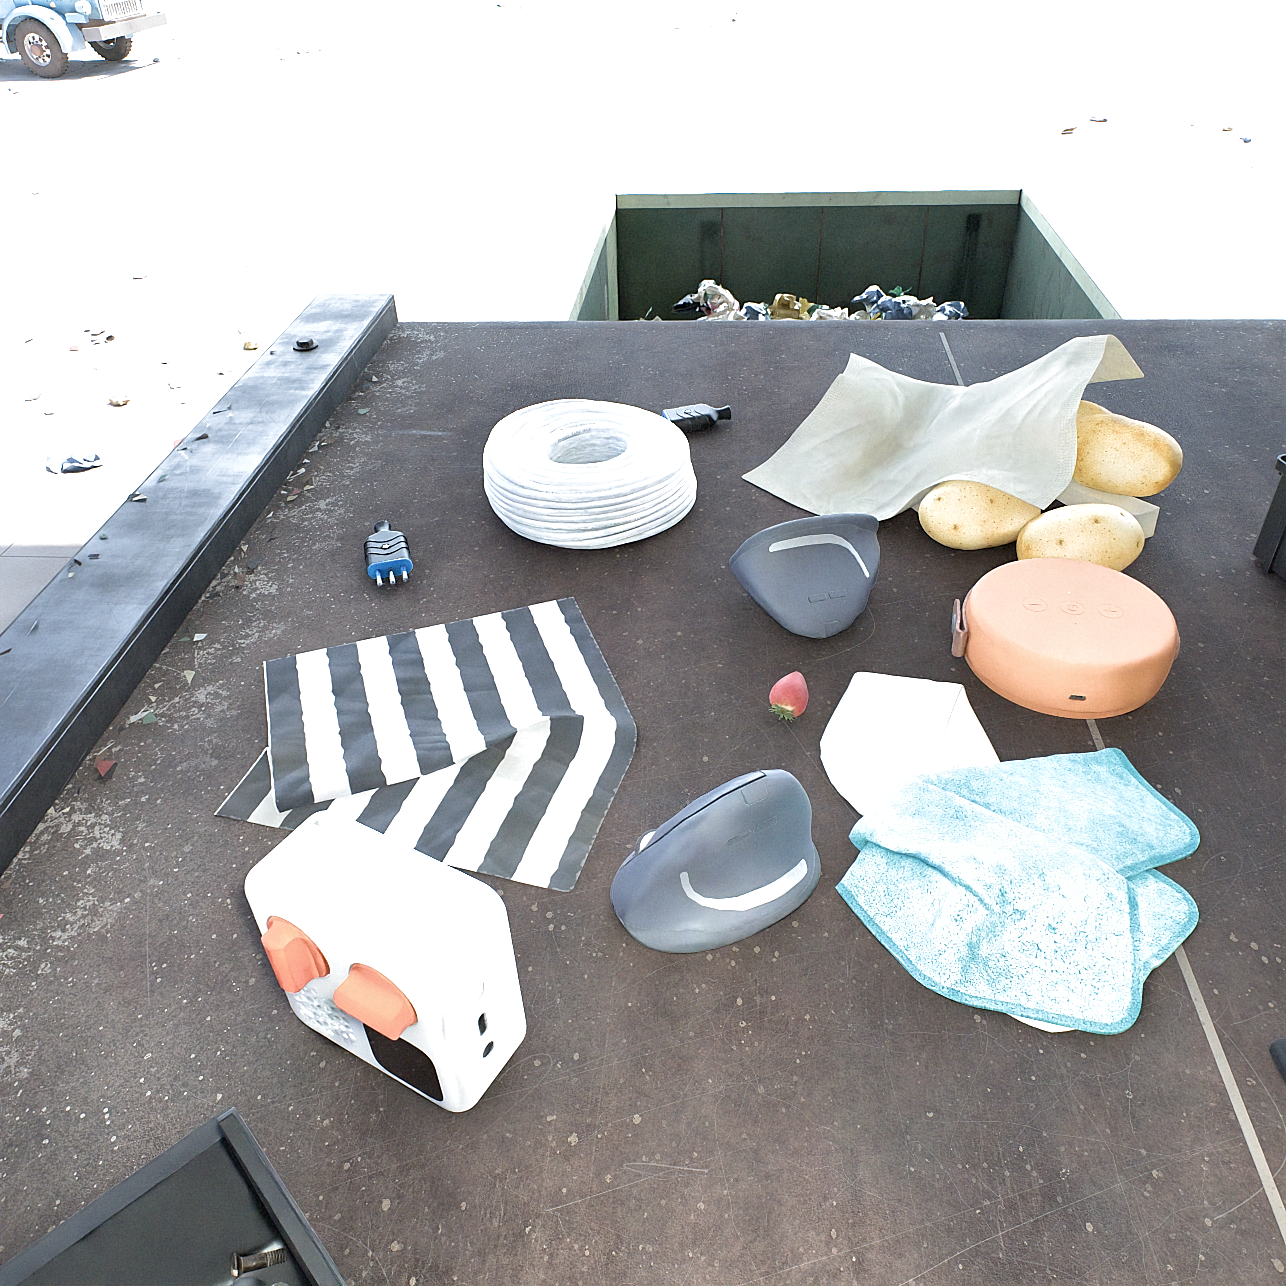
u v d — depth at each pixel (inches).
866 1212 16.61
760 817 20.16
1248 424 37.56
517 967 20.44
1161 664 24.96
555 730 25.20
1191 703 25.87
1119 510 29.12
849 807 23.49
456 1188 17.11
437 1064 16.84
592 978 20.18
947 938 19.77
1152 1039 18.80
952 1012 19.36
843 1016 19.36
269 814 23.84
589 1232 16.51
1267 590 29.52
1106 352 33.97
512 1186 17.11
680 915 20.58
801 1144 17.50
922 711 25.50
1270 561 29.92
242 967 20.64
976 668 26.56
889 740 24.93
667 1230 16.49
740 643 28.37
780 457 36.16
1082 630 25.63
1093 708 25.06
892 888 21.25
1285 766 24.06
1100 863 20.95
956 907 19.83
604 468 31.80
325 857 17.16
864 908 21.10
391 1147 17.69
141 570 29.70
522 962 20.52
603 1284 15.91
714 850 20.00
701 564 31.51
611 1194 16.96
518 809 23.71
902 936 20.59
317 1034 19.42
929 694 25.74
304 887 16.68
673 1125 17.83
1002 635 25.59
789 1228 16.46
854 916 21.13
